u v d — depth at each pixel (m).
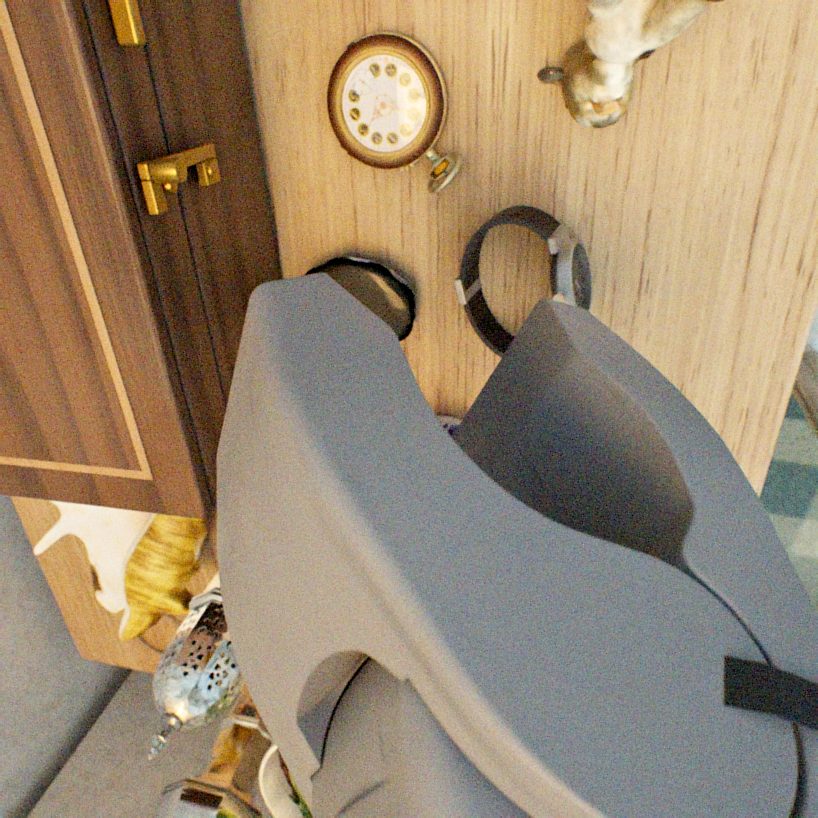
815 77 0.232
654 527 0.123
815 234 0.257
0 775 0.514
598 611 0.093
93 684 0.613
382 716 0.097
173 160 0.205
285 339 0.115
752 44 0.232
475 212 0.286
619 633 0.092
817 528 1.265
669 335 0.292
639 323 0.293
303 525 0.101
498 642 0.084
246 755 0.403
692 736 0.085
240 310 0.284
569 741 0.079
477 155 0.273
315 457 0.096
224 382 0.276
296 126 0.286
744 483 0.123
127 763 0.554
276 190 0.303
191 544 0.395
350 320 0.125
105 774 0.547
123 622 0.405
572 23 0.242
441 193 0.285
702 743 0.085
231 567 0.143
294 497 0.102
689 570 0.105
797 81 0.234
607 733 0.081
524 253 0.289
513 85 0.257
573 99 0.235
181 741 0.569
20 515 0.478
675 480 0.120
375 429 0.102
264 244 0.301
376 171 0.287
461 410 0.339
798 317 0.275
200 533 0.396
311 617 0.108
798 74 0.233
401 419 0.105
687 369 0.298
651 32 0.197
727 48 0.234
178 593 0.402
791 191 0.252
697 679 0.091
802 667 0.099
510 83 0.257
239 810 0.369
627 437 0.133
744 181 0.254
